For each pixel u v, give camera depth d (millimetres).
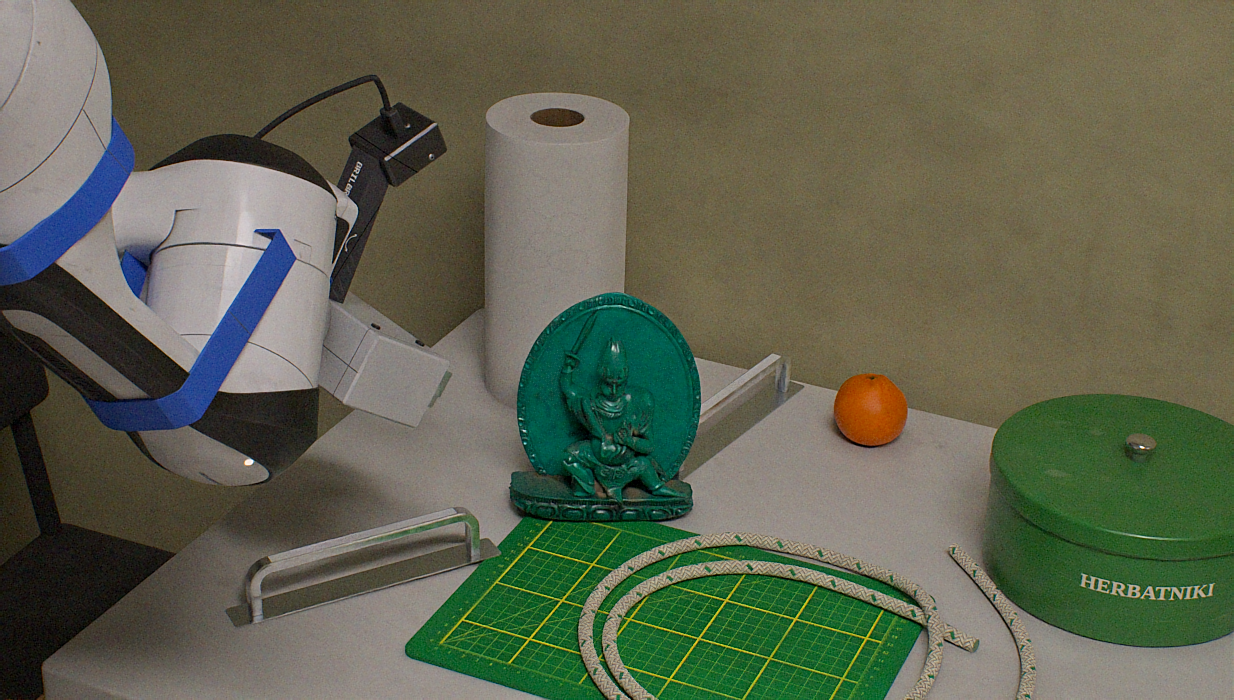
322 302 1112
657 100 1689
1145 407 1506
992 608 1424
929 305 1658
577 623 1385
